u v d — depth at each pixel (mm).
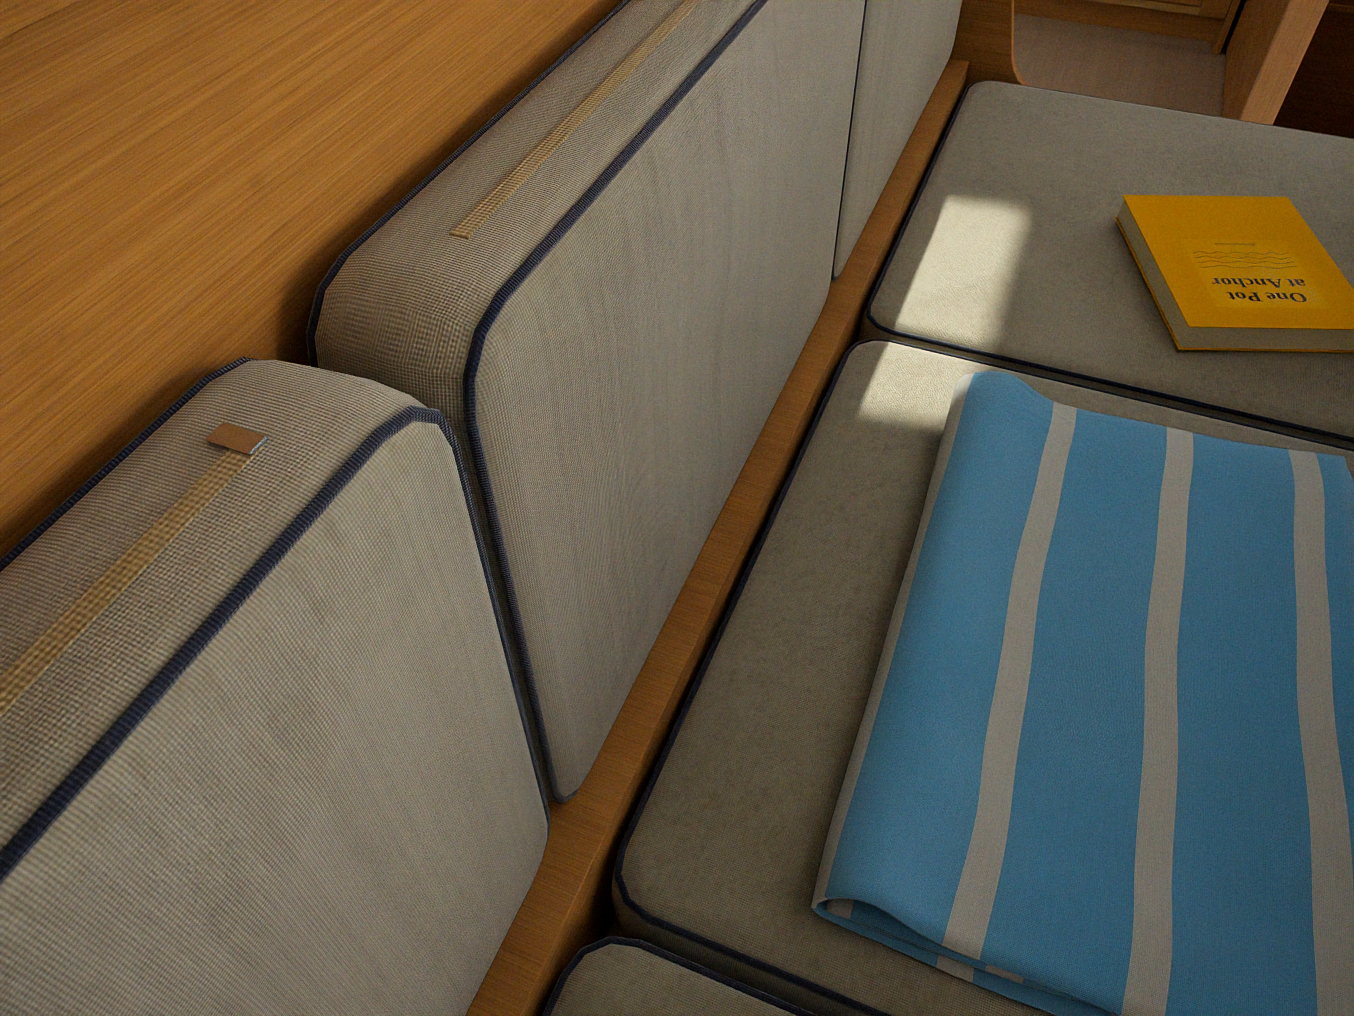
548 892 544
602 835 566
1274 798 568
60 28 245
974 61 1246
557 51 479
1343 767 576
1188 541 702
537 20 454
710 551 708
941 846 543
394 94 373
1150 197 988
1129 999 495
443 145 412
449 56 399
